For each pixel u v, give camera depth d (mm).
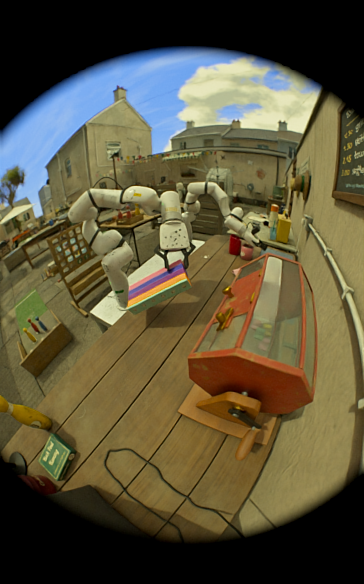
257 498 163
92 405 362
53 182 8194
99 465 215
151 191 484
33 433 217
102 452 250
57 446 205
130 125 6046
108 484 173
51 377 1022
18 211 4575
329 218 515
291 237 1393
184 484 201
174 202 532
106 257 667
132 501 145
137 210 1767
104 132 5098
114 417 344
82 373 443
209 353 227
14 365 994
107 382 431
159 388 429
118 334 583
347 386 188
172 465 246
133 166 8310
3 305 1809
